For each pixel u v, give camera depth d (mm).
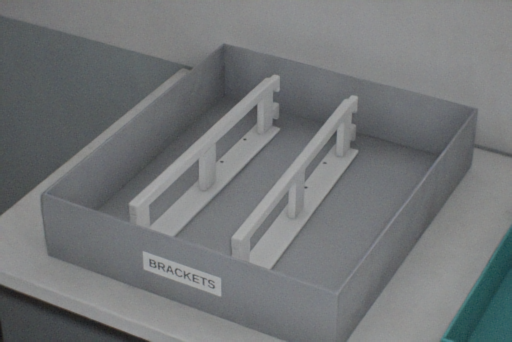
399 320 1079
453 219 1207
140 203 1114
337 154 1287
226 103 1387
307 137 1327
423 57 1304
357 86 1306
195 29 1436
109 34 1506
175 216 1196
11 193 1742
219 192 1238
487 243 1175
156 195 1137
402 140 1311
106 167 1205
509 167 1286
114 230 1093
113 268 1119
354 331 1067
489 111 1297
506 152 1311
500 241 1177
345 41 1343
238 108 1255
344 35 1340
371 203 1223
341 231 1183
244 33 1404
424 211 1168
